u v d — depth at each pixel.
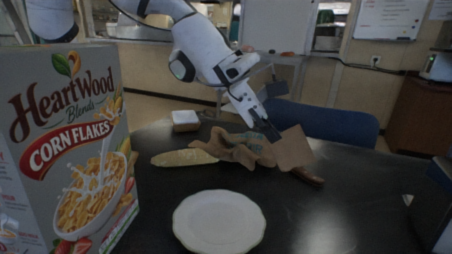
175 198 0.497
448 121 1.984
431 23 2.239
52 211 0.249
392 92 2.568
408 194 0.541
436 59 2.050
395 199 0.522
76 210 0.284
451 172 0.371
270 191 0.532
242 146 0.616
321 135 0.934
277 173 0.603
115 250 0.375
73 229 0.283
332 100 2.841
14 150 0.202
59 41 0.687
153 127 0.858
